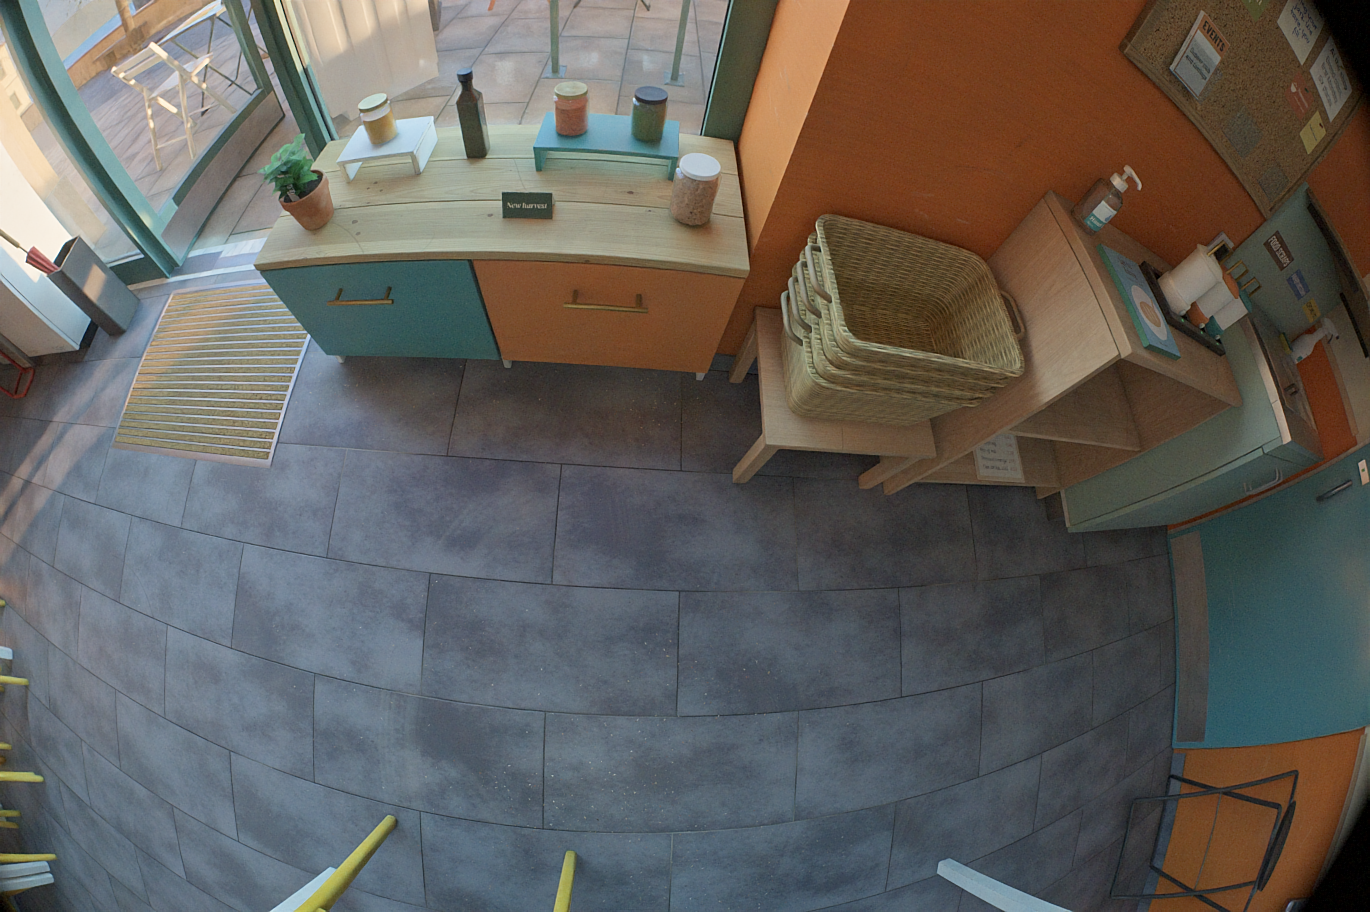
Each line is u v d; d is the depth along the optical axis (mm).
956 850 879
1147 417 860
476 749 920
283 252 786
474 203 862
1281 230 347
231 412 1123
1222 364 565
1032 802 929
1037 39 366
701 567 1131
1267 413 469
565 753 942
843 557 1173
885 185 702
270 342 1218
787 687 1043
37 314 754
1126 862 776
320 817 781
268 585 978
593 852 855
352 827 789
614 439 1225
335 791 819
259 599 961
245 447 1093
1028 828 893
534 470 1175
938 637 1114
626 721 984
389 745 891
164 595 899
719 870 858
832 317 702
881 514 1227
